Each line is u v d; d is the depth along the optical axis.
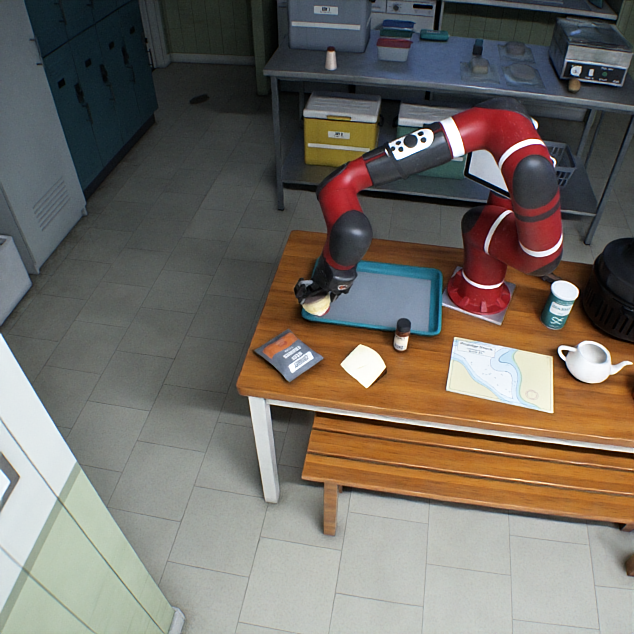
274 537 1.984
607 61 2.641
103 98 3.462
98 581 1.161
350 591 1.848
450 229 3.329
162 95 4.730
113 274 3.015
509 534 1.990
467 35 4.708
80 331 2.707
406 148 1.176
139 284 2.957
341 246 1.173
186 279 2.987
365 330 1.704
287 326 1.714
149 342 2.658
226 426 2.323
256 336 1.683
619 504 1.595
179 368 2.545
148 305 2.841
